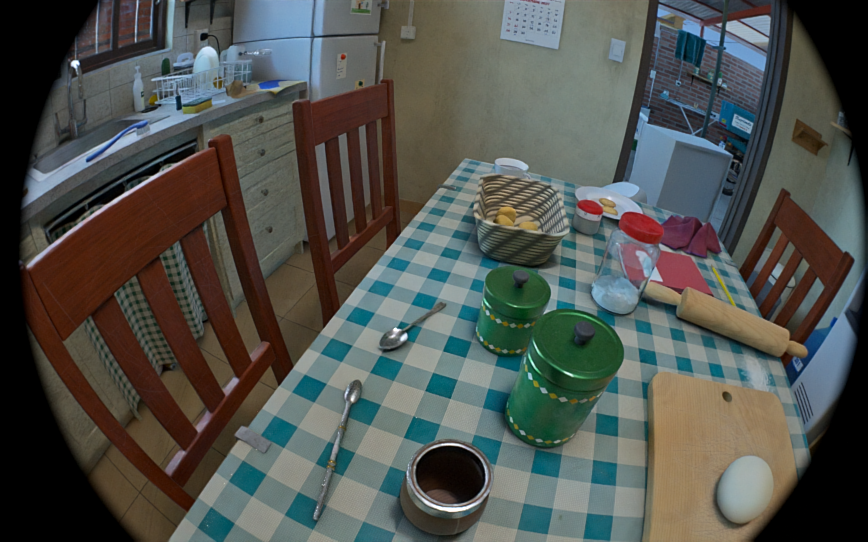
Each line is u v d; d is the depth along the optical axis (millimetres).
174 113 1006
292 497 290
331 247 2006
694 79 4568
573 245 757
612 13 1498
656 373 472
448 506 227
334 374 434
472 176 1008
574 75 1734
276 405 380
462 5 1708
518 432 378
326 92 1566
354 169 882
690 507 271
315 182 733
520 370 374
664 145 2178
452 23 1775
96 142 916
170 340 395
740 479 250
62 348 216
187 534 216
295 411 379
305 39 1406
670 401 406
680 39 2958
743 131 3215
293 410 380
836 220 1227
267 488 291
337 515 284
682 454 334
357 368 447
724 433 351
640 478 331
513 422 383
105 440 766
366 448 355
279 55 1474
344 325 507
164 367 1157
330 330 495
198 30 1285
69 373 221
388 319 527
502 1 1641
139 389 334
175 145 953
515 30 1696
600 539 271
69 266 234
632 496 312
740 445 330
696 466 316
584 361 321
